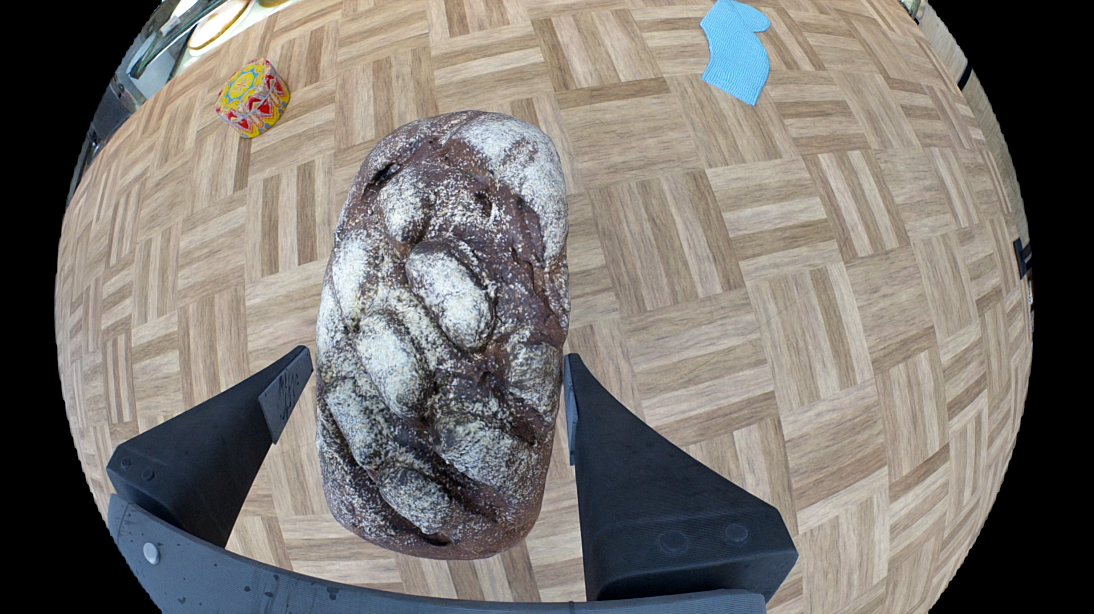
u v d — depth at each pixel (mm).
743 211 380
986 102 561
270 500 341
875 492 319
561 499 337
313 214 397
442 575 325
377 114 417
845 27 436
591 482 94
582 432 111
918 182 383
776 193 383
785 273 367
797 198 381
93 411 363
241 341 374
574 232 381
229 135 429
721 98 407
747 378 350
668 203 384
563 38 429
